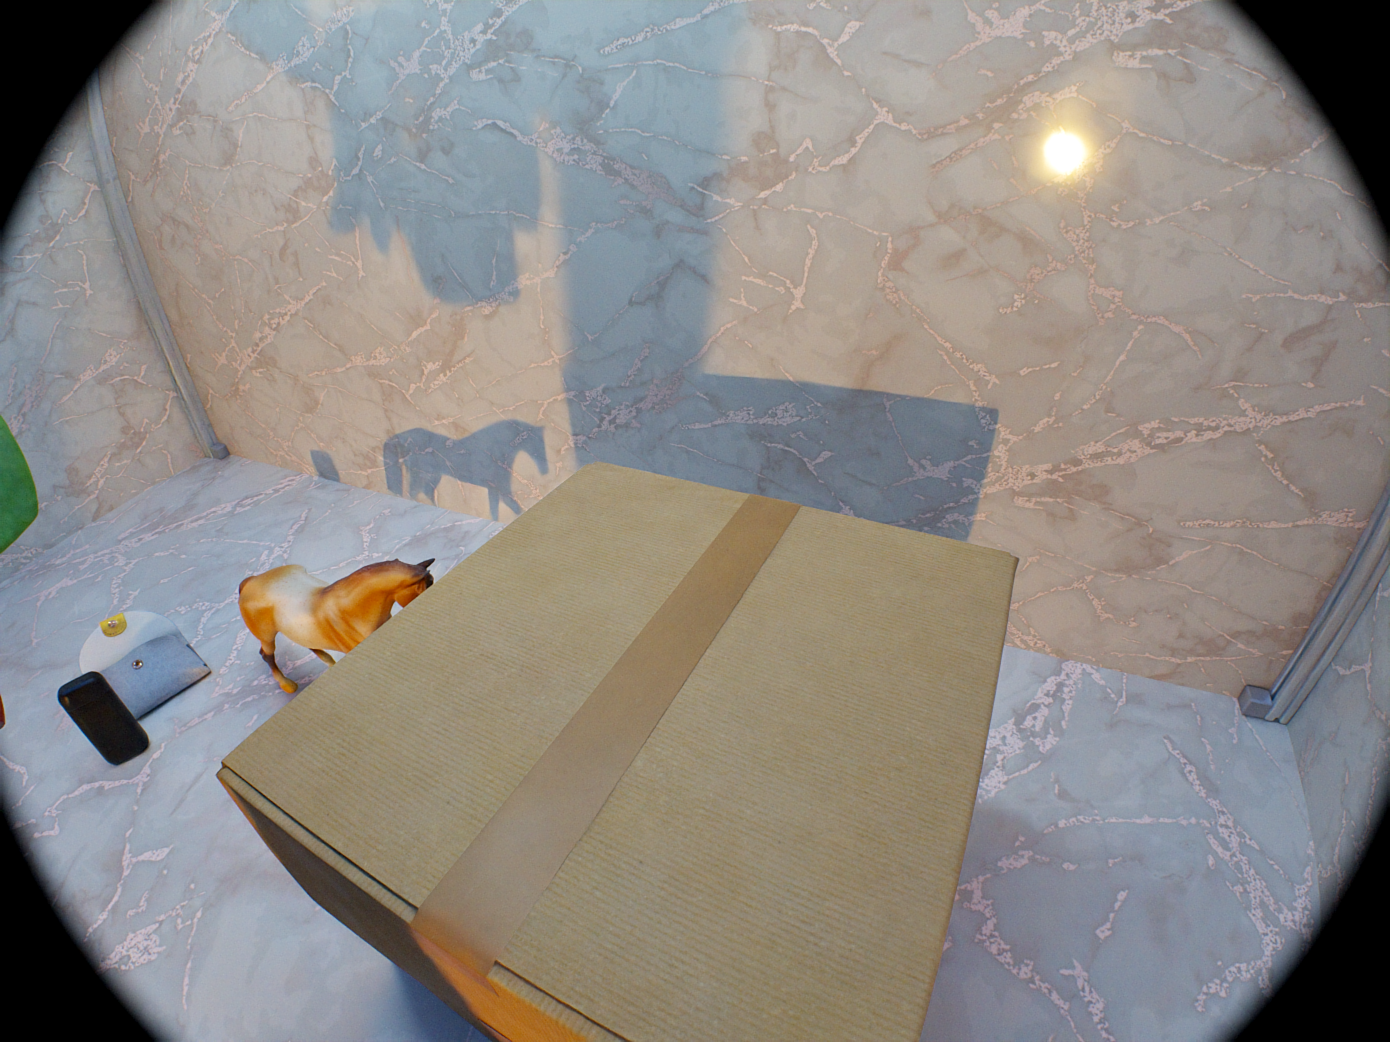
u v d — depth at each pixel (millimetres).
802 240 442
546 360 587
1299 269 327
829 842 197
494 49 448
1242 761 439
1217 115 307
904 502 520
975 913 372
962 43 342
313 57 506
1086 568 486
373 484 802
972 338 432
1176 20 290
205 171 629
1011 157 365
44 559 710
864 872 188
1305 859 367
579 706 245
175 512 788
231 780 224
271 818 211
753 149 421
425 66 475
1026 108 347
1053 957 346
